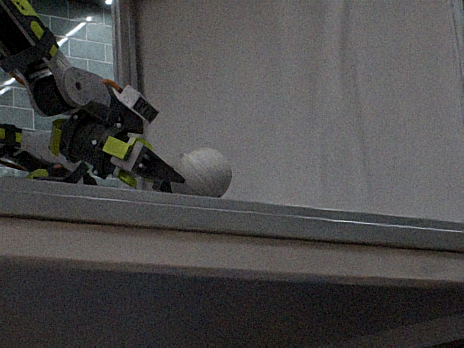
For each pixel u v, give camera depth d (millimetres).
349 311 1618
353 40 2066
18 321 1504
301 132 2159
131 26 2707
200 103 2468
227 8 2404
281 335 1801
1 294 1315
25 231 981
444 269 1244
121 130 1622
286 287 1397
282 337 1824
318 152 2130
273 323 1672
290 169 2171
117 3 2708
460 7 1404
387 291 1481
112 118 1657
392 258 1206
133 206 1036
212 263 1079
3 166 4166
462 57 1389
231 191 2343
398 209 1920
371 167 1997
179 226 1059
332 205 2082
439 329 1737
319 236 1146
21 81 1659
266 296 1448
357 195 2010
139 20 2726
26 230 982
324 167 2113
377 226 1192
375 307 1601
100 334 1659
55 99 1604
